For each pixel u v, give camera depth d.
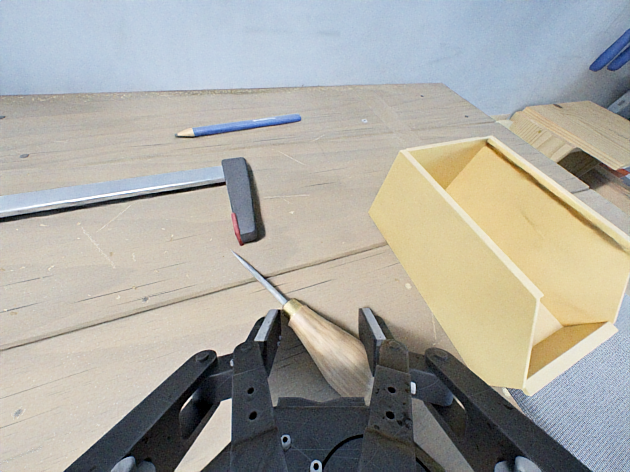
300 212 0.206
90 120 0.249
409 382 0.069
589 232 0.141
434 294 0.157
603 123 0.632
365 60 0.392
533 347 0.153
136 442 0.056
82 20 0.251
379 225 0.202
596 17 0.476
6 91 0.278
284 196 0.215
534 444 0.054
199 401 0.086
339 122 0.309
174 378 0.078
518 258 0.184
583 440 0.124
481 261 0.117
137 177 0.193
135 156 0.224
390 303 0.165
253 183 0.221
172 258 0.166
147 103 0.281
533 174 0.157
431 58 0.430
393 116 0.338
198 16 0.277
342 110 0.330
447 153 0.174
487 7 0.386
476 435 0.065
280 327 0.139
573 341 0.136
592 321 0.151
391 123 0.324
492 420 0.060
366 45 0.371
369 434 0.051
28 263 0.152
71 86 0.294
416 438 0.122
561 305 0.165
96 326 0.135
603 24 0.498
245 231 0.165
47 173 0.198
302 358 0.138
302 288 0.164
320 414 0.064
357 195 0.228
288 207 0.208
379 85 0.399
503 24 0.420
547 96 0.652
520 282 0.101
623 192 0.755
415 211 0.153
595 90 0.708
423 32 0.385
